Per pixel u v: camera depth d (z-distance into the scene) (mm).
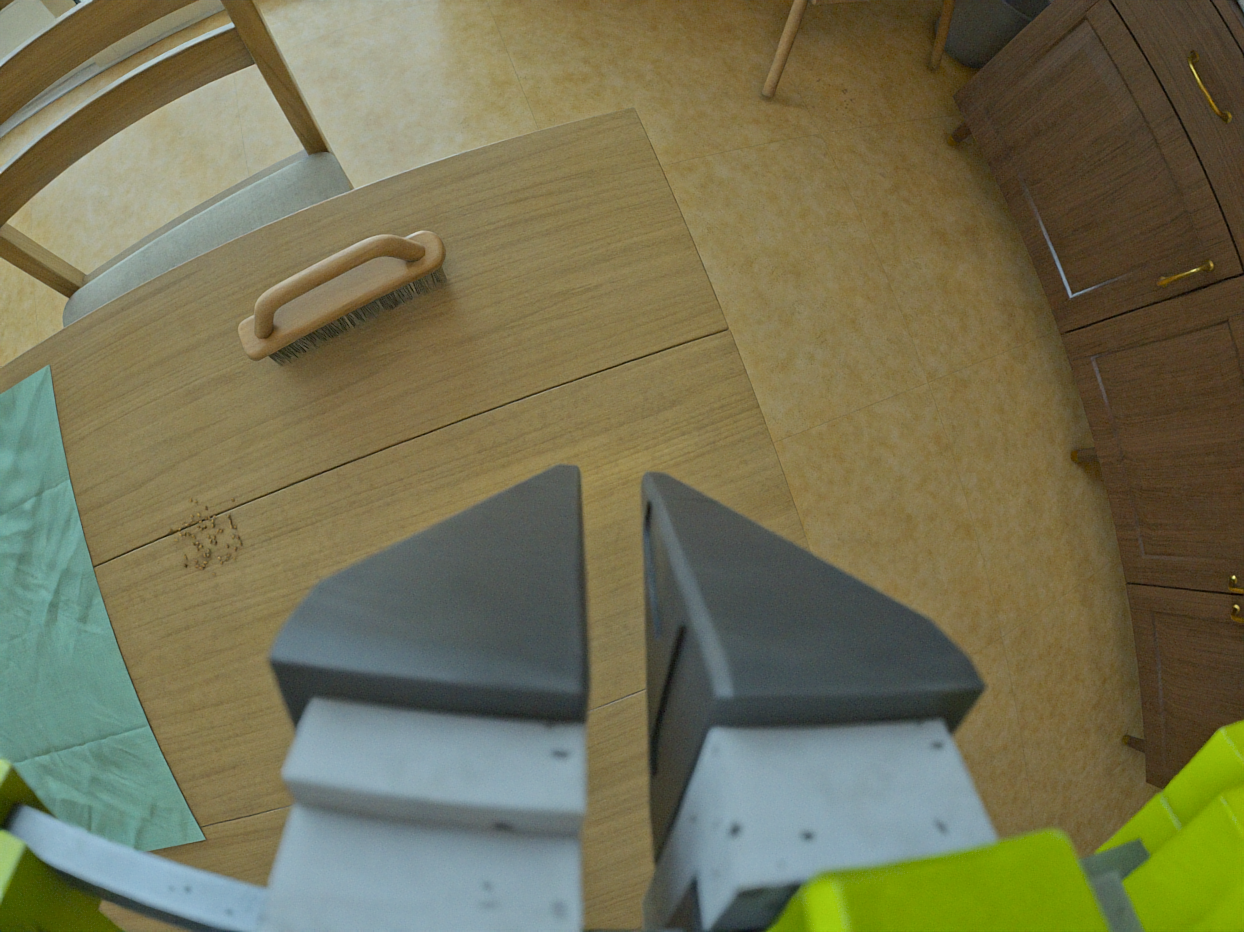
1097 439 1123
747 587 65
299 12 1107
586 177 388
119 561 334
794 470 1178
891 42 1288
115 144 1036
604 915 360
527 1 1173
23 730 310
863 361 1211
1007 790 1207
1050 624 1242
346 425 360
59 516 328
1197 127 638
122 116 467
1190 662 963
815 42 1256
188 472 345
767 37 1240
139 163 1043
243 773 337
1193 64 567
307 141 644
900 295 1233
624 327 385
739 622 57
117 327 342
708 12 1226
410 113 1126
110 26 364
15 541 320
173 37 1063
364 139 1112
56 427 331
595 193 388
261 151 1083
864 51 1274
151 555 338
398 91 1126
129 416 340
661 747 71
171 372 346
